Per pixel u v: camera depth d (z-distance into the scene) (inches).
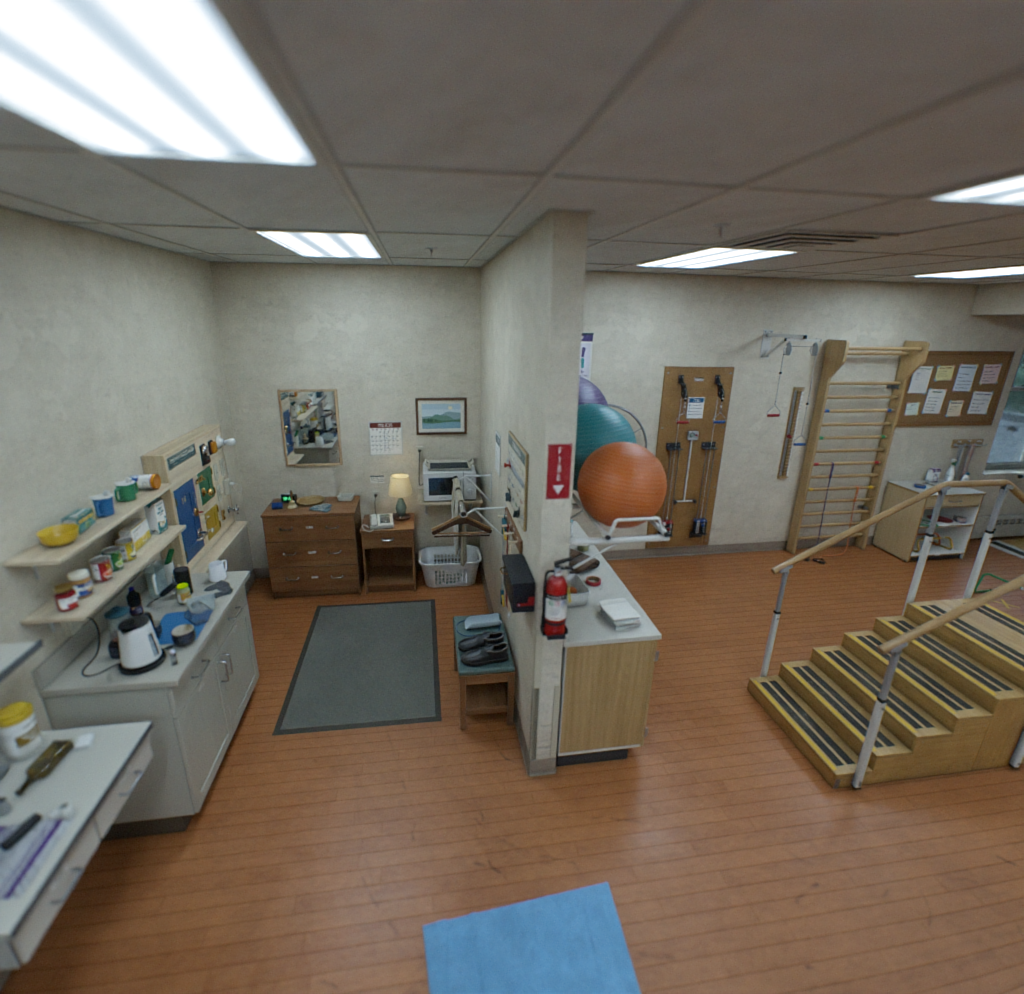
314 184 64.66
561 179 60.05
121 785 75.78
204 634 101.20
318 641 157.49
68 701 87.14
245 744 119.15
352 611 173.90
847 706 122.15
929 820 102.89
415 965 78.84
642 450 100.85
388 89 37.05
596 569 133.62
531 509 102.68
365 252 134.04
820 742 116.61
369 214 83.91
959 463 221.79
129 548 101.38
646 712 112.47
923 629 97.22
